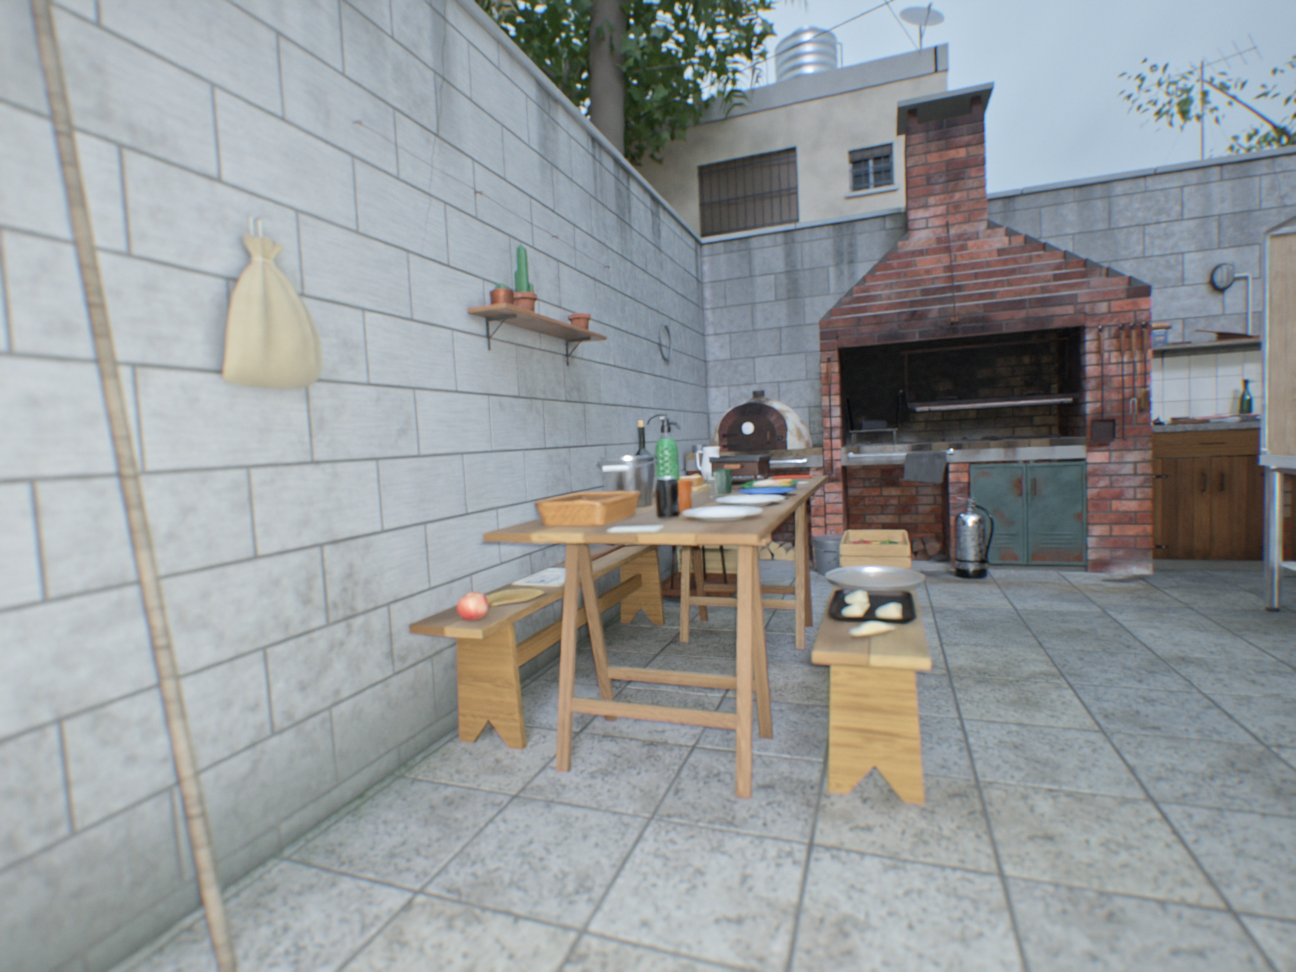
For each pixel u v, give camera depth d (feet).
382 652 6.319
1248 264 13.876
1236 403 14.112
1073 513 13.215
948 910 4.208
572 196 10.502
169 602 4.451
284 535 5.322
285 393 5.365
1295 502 12.264
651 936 4.118
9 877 3.591
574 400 10.390
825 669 8.600
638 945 4.058
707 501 7.475
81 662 3.949
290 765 5.316
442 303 7.323
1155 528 13.071
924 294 14.109
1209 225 14.057
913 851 4.817
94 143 4.080
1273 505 9.926
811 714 7.258
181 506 4.543
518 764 6.447
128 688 4.192
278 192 5.343
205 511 4.704
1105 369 12.848
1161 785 5.498
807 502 17.283
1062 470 13.224
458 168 7.661
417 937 4.202
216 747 4.733
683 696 7.939
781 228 17.110
